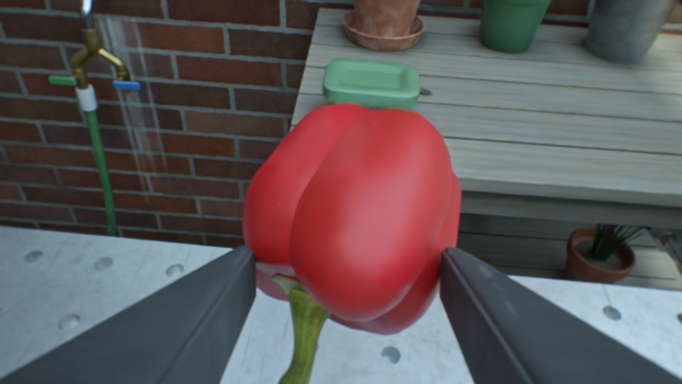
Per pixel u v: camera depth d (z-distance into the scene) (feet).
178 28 3.131
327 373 0.994
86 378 0.278
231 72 3.306
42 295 1.097
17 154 3.834
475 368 0.395
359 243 0.455
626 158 1.925
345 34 2.678
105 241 1.229
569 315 0.367
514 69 2.466
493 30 2.560
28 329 1.031
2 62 3.342
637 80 2.451
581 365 0.296
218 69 3.297
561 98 2.266
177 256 1.205
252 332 1.056
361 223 0.461
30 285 1.116
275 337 1.050
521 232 3.685
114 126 3.625
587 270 3.021
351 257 0.453
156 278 1.151
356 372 0.999
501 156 1.887
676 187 1.801
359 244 0.455
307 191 0.511
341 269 0.453
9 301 1.080
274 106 3.454
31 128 3.673
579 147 1.978
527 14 2.449
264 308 1.104
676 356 1.070
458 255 0.516
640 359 0.303
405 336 1.070
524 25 2.493
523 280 1.209
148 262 1.186
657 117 2.184
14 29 3.189
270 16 3.054
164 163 3.819
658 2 2.353
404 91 1.821
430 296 0.551
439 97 2.209
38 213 4.224
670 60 2.661
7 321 1.042
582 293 1.189
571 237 3.162
